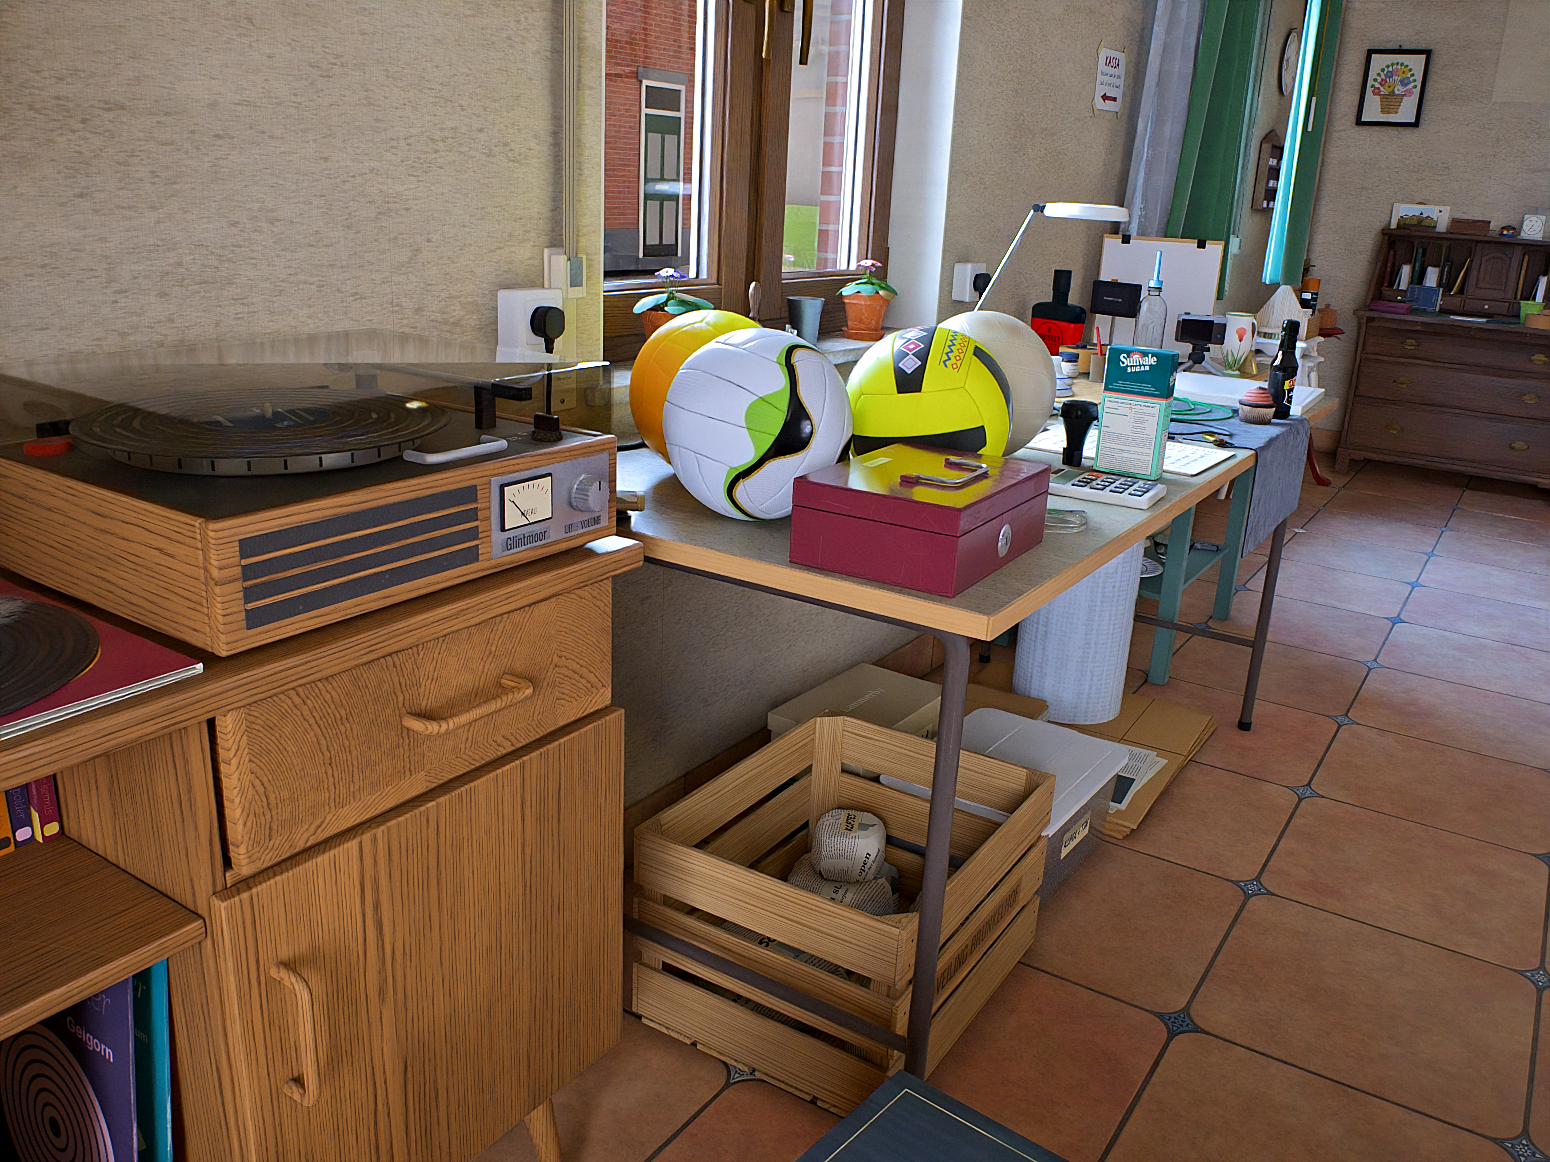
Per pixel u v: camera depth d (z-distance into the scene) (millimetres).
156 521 848
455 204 1490
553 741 1163
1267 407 2153
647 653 2021
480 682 1058
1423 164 5477
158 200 1180
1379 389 5374
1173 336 3348
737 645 2249
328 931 971
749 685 2315
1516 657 3307
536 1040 1233
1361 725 2818
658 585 2007
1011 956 1832
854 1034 1508
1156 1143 1529
